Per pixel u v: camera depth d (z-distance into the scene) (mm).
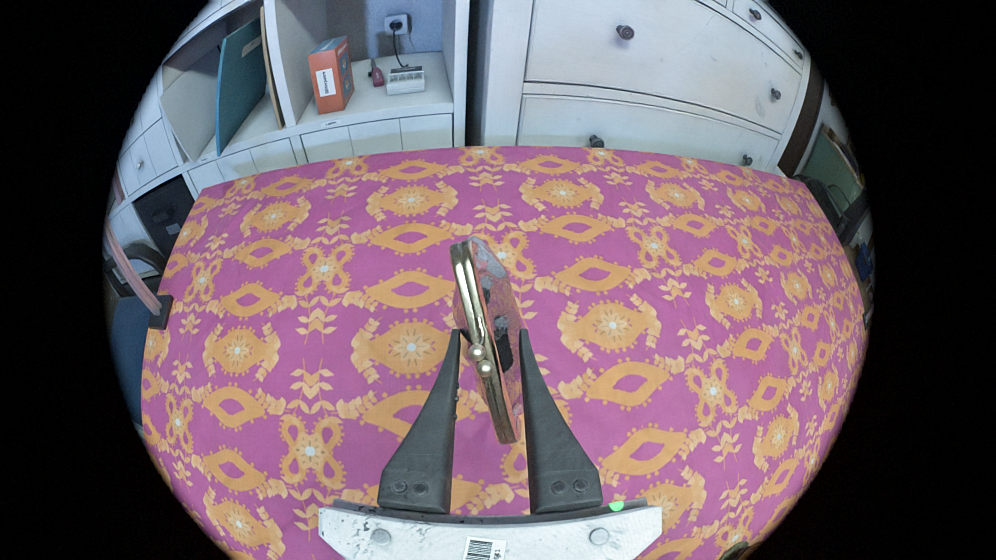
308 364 327
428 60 792
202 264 392
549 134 657
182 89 413
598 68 539
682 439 295
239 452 250
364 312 372
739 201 562
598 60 524
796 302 414
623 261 439
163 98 341
